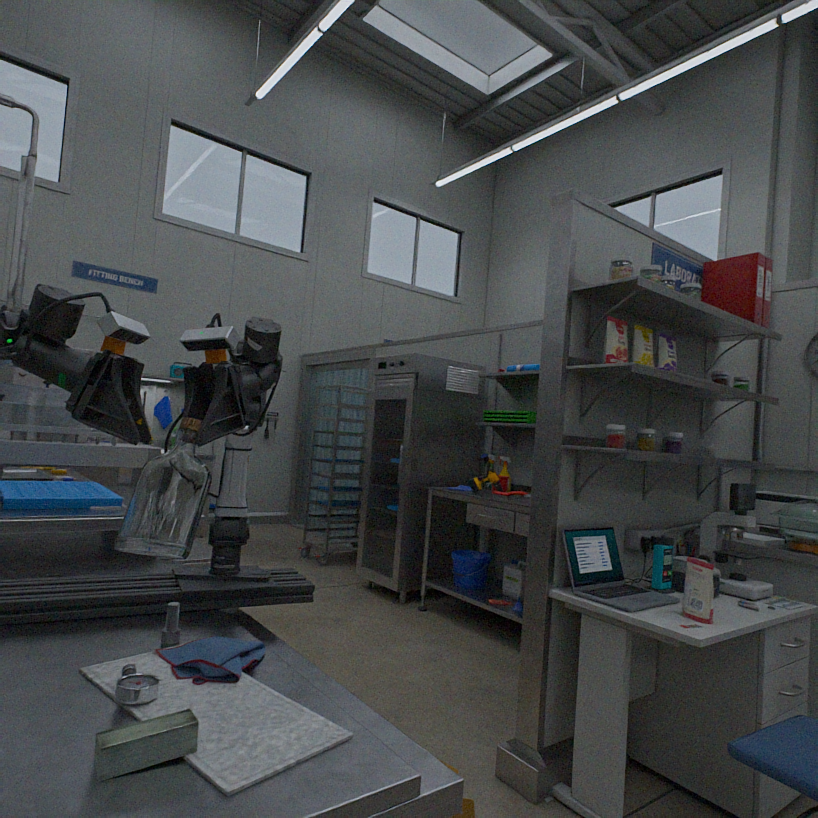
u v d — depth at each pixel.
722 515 2.398
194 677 0.873
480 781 2.164
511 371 4.400
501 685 3.032
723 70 6.935
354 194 8.200
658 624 1.821
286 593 1.290
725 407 2.989
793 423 3.071
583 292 2.212
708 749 2.136
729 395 2.626
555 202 2.281
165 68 6.661
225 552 1.272
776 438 3.127
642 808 2.087
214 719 0.758
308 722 0.768
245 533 1.284
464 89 8.554
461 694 2.885
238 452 1.233
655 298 2.219
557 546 2.185
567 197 2.236
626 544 2.440
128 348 6.452
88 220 6.206
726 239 6.711
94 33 6.231
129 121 6.439
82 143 6.168
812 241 6.735
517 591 3.896
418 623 3.931
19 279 2.624
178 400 6.780
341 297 8.091
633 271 2.468
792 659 2.165
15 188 5.822
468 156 9.512
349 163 8.144
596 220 2.306
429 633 3.747
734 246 6.633
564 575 2.213
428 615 4.127
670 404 2.665
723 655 2.122
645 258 2.522
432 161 9.053
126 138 6.422
